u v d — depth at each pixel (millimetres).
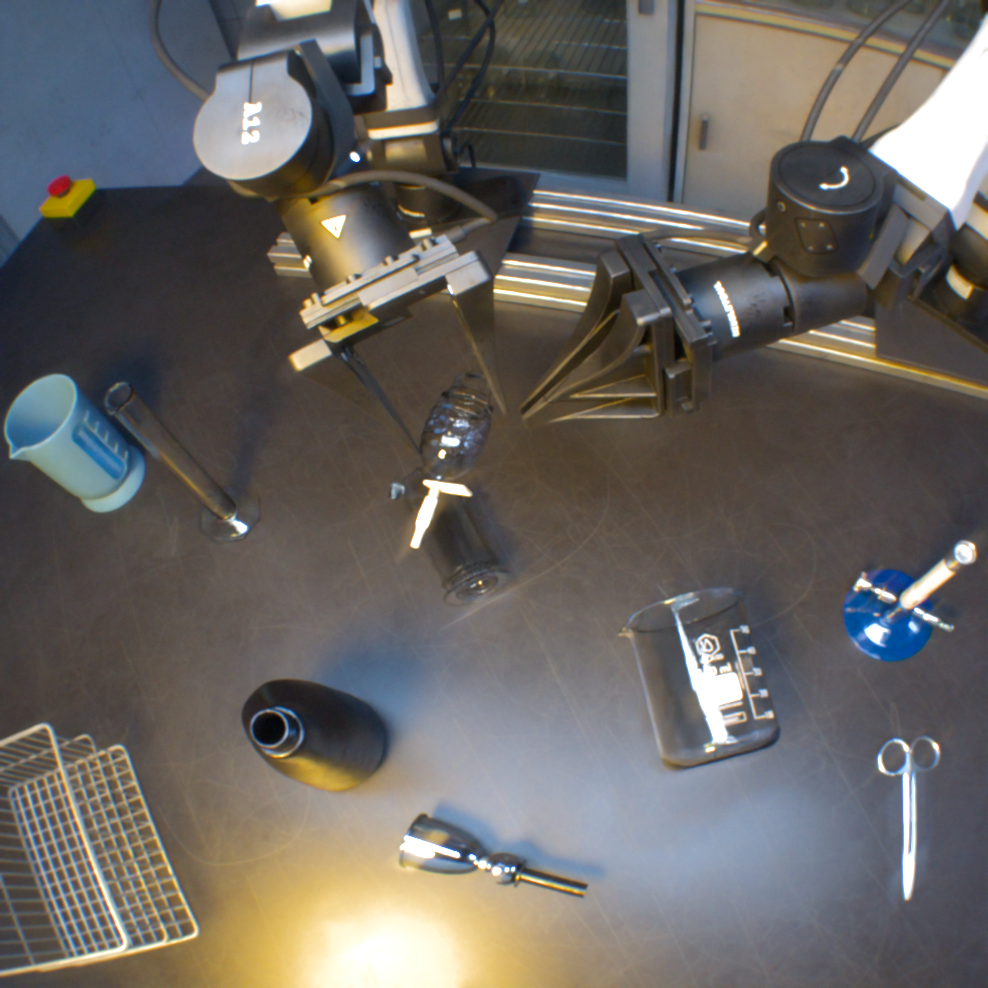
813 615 592
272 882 530
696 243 781
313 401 748
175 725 601
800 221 318
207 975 489
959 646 559
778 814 518
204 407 762
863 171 308
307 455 718
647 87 1285
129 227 941
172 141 1882
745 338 381
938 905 455
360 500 689
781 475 656
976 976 413
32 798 573
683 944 477
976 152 333
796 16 1147
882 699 549
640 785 544
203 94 336
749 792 530
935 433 658
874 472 647
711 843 515
